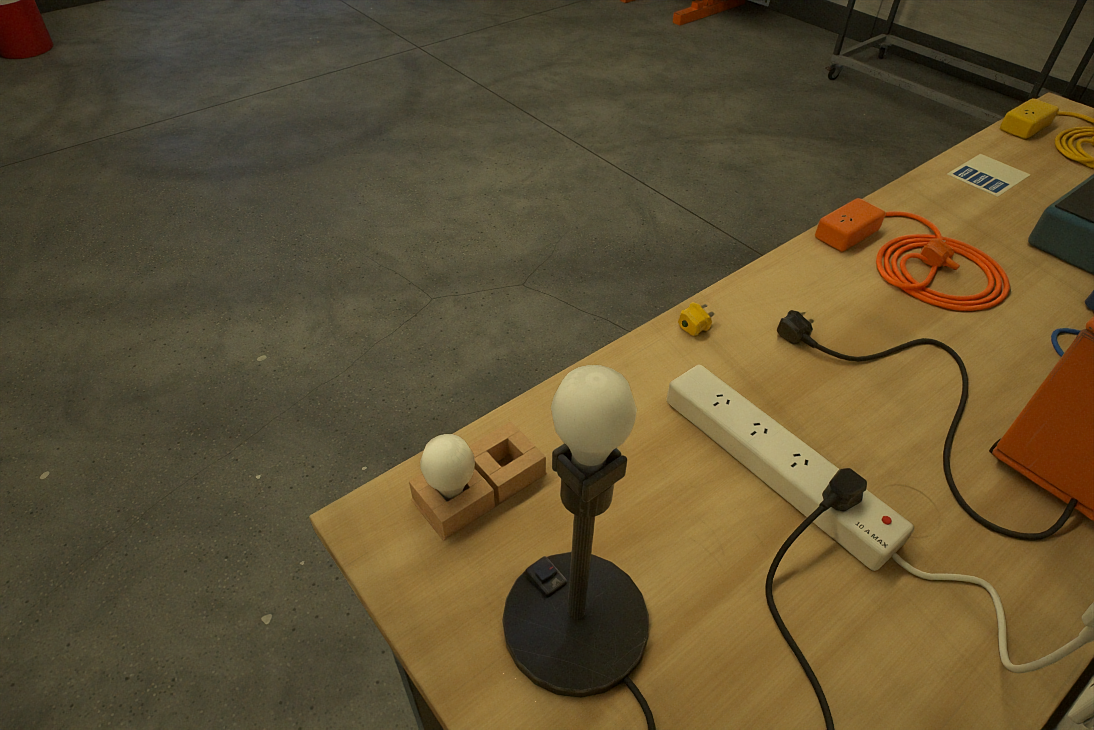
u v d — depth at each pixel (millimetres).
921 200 1301
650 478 869
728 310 1086
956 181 1347
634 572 782
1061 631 738
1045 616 749
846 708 684
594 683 684
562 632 709
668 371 995
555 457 541
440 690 693
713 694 692
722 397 908
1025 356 1020
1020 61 3459
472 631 734
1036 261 1175
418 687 711
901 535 770
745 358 1014
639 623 725
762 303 1098
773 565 764
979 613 751
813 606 755
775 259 1175
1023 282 1137
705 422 901
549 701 687
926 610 753
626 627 718
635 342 1036
